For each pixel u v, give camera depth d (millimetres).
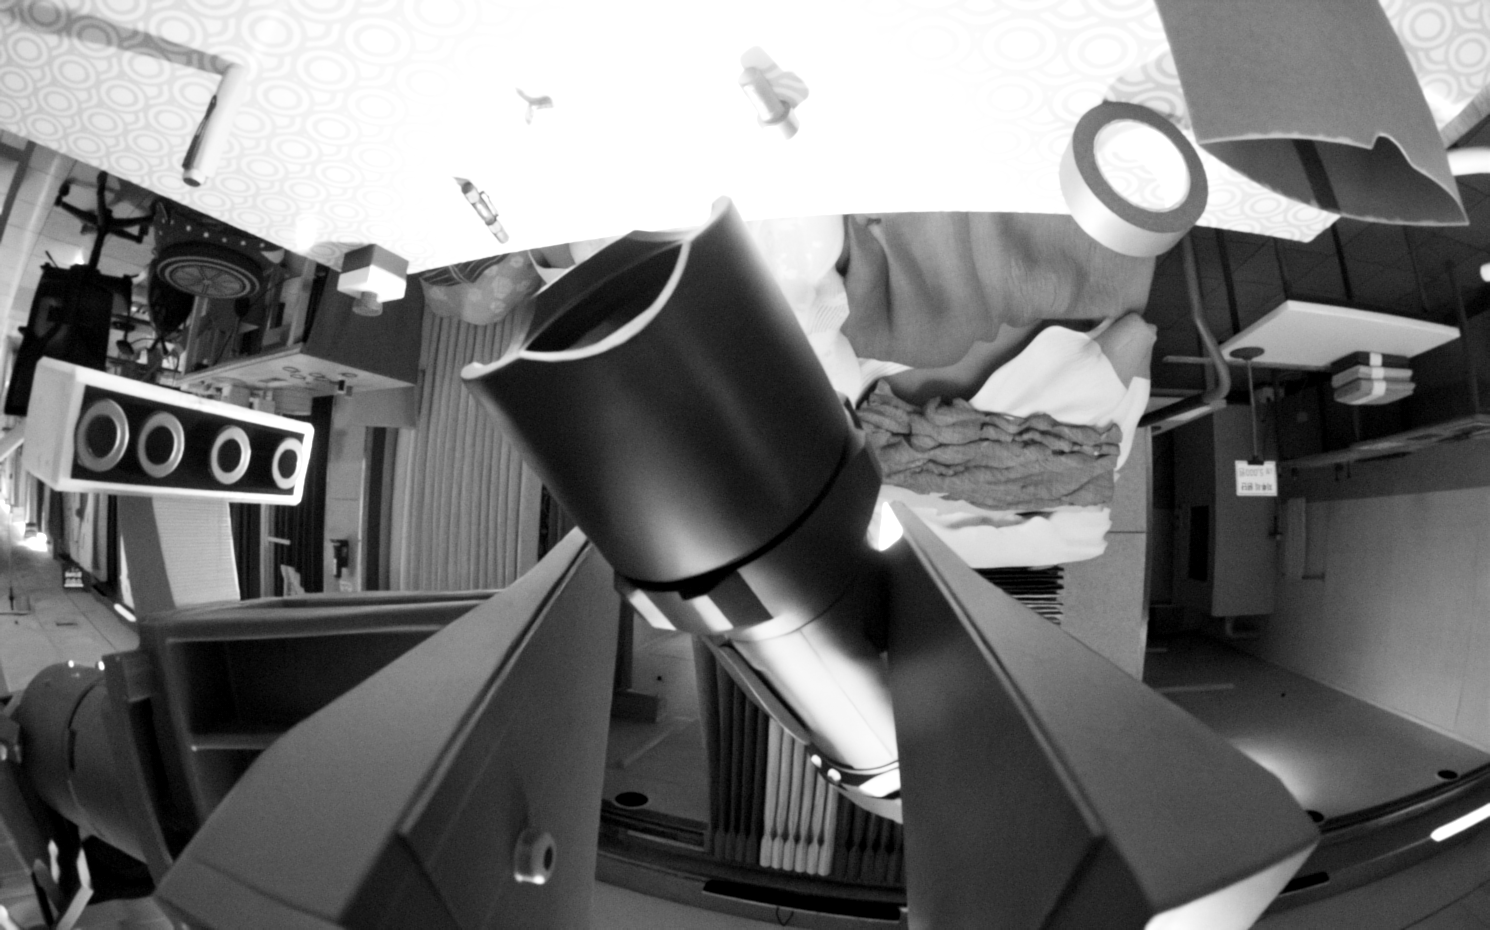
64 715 84
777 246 1010
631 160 509
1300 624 3475
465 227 632
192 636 77
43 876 60
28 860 54
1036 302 1014
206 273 1359
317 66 320
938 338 1076
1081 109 368
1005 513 1168
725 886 1747
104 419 77
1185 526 4896
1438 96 158
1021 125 407
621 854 1932
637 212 613
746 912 1755
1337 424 3089
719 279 59
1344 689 2674
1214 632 5128
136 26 197
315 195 512
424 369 2290
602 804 2363
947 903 60
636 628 5385
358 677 93
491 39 333
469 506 2244
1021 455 1082
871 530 1290
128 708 71
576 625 78
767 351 64
